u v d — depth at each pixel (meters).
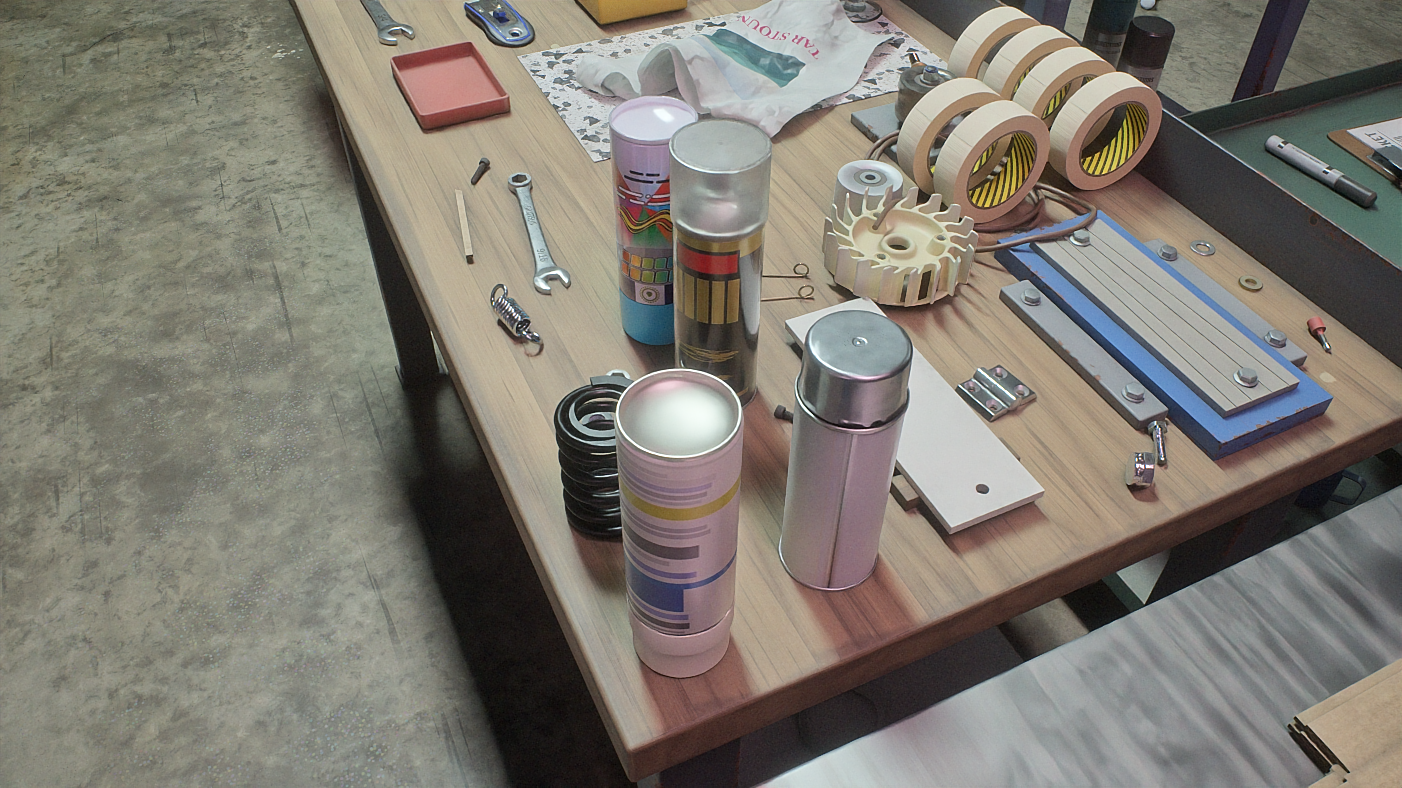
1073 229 0.946
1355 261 0.878
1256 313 0.918
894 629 0.686
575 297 0.927
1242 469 0.787
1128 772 0.637
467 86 1.190
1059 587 0.742
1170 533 0.767
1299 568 0.746
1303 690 0.676
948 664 1.419
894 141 1.087
